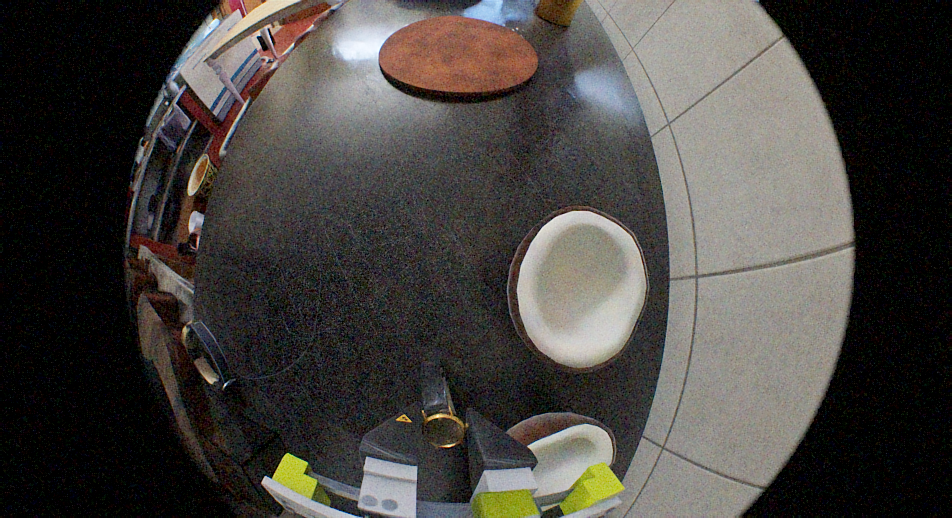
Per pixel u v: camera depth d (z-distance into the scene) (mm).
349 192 165
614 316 145
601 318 153
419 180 178
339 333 147
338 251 157
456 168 186
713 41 91
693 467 87
